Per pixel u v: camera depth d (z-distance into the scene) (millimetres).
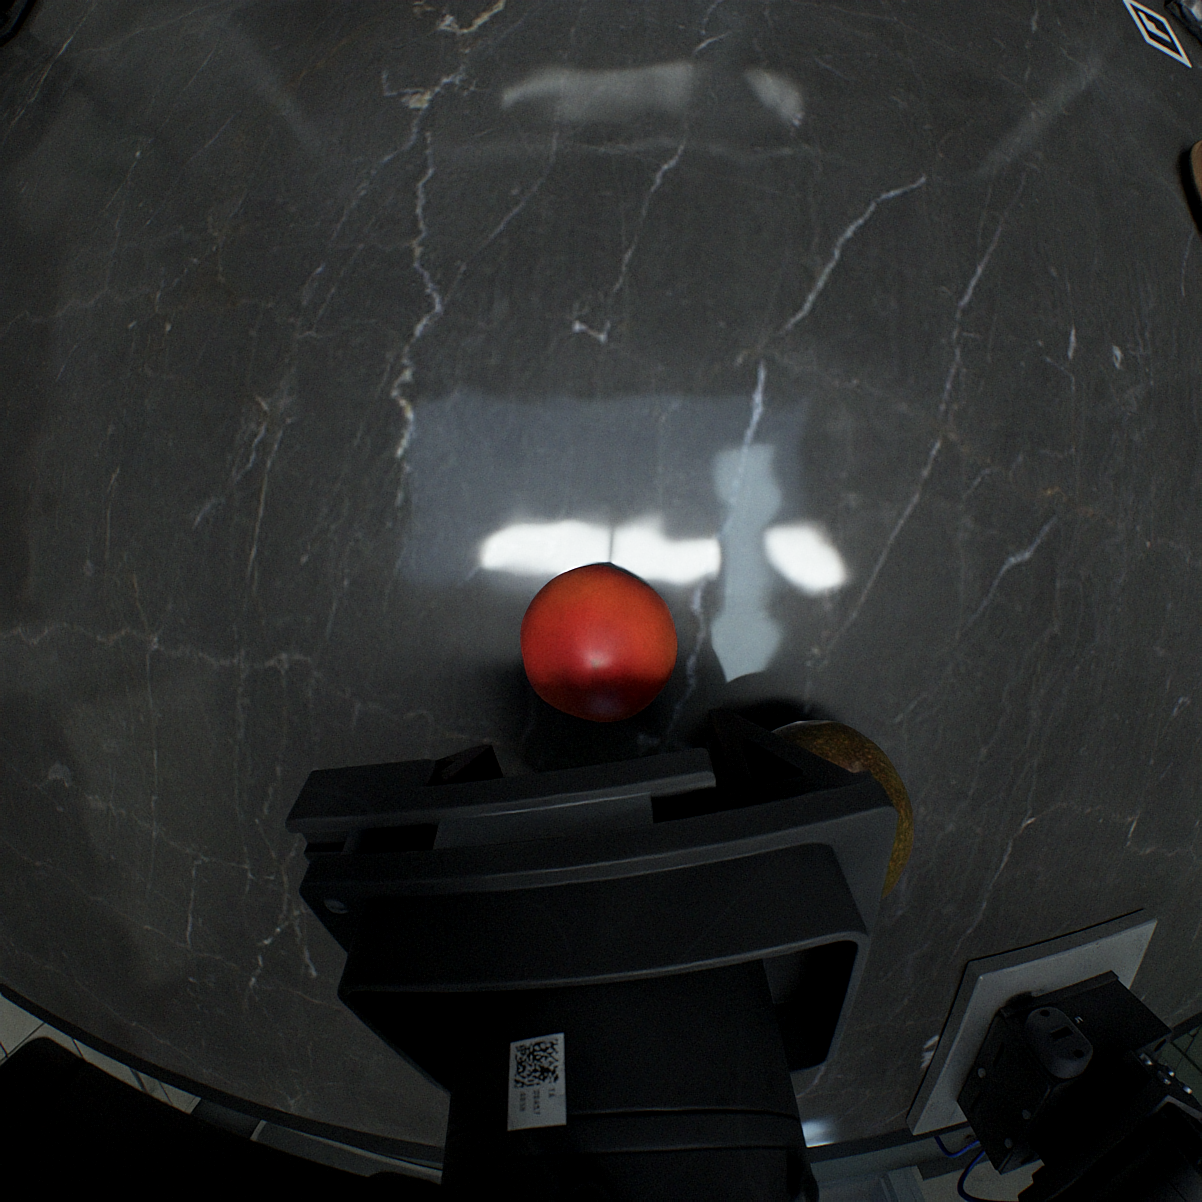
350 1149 1200
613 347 224
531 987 72
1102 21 184
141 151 213
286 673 240
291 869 251
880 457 226
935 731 237
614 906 82
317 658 239
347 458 230
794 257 218
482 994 79
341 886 88
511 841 96
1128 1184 100
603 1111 55
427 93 211
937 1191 1071
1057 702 234
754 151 212
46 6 188
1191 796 238
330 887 88
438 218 219
